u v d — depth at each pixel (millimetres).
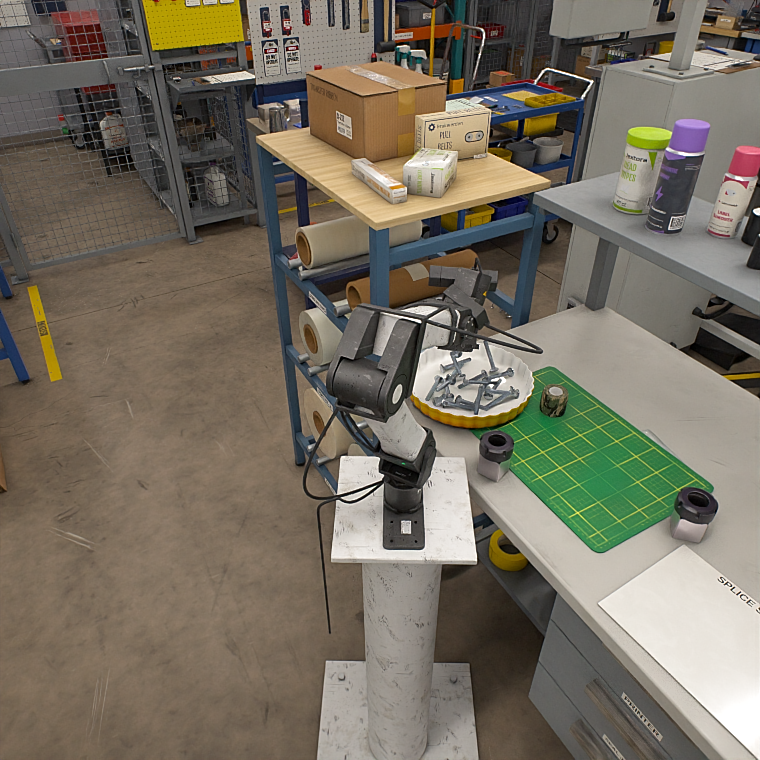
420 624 1226
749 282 1060
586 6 2198
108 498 2372
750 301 1026
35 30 5384
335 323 1662
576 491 1170
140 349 3154
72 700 1775
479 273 1043
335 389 822
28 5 5274
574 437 1286
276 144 1688
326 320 1922
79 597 2037
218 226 4323
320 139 1713
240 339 3215
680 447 1263
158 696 1781
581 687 1149
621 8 2275
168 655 1877
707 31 5184
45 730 1711
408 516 1079
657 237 1202
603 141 2328
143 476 2460
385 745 1546
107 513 2314
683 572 1028
